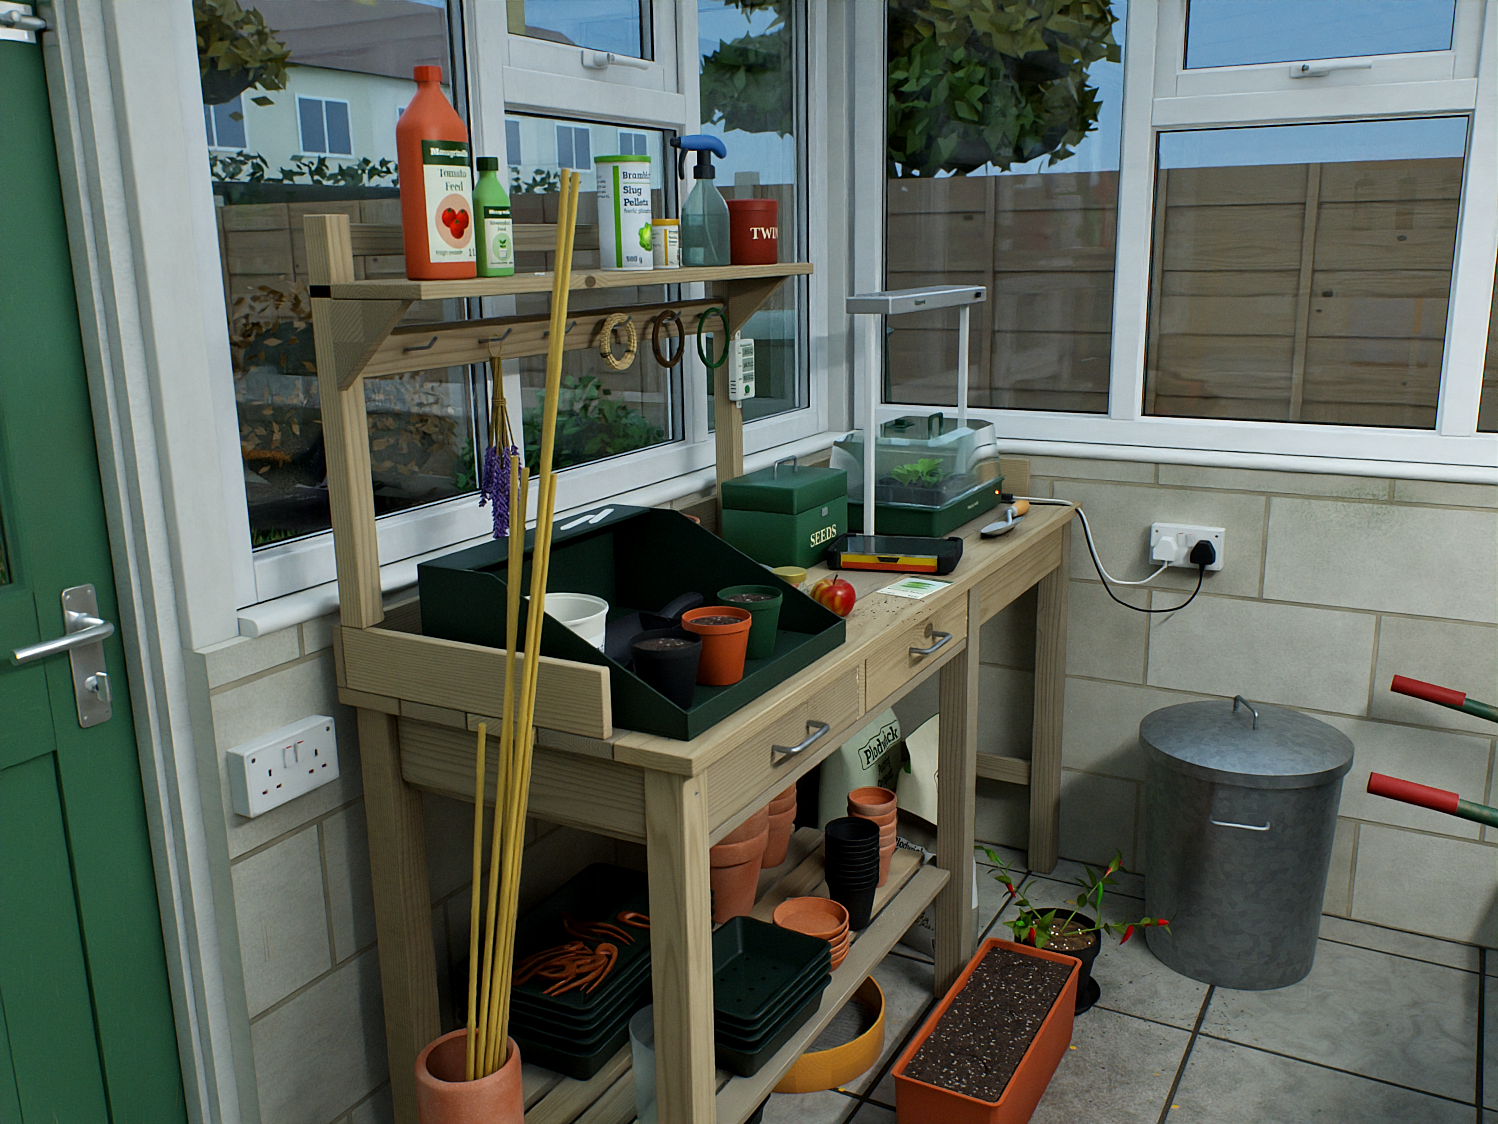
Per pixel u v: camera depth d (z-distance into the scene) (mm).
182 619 1582
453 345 1793
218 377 1606
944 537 2521
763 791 1691
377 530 1868
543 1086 1845
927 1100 2018
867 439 2443
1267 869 2451
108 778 1585
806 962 2013
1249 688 2781
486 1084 1564
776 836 2441
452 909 2025
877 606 2057
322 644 1737
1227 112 2604
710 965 1594
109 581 1560
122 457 1520
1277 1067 2296
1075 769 3012
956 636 2274
